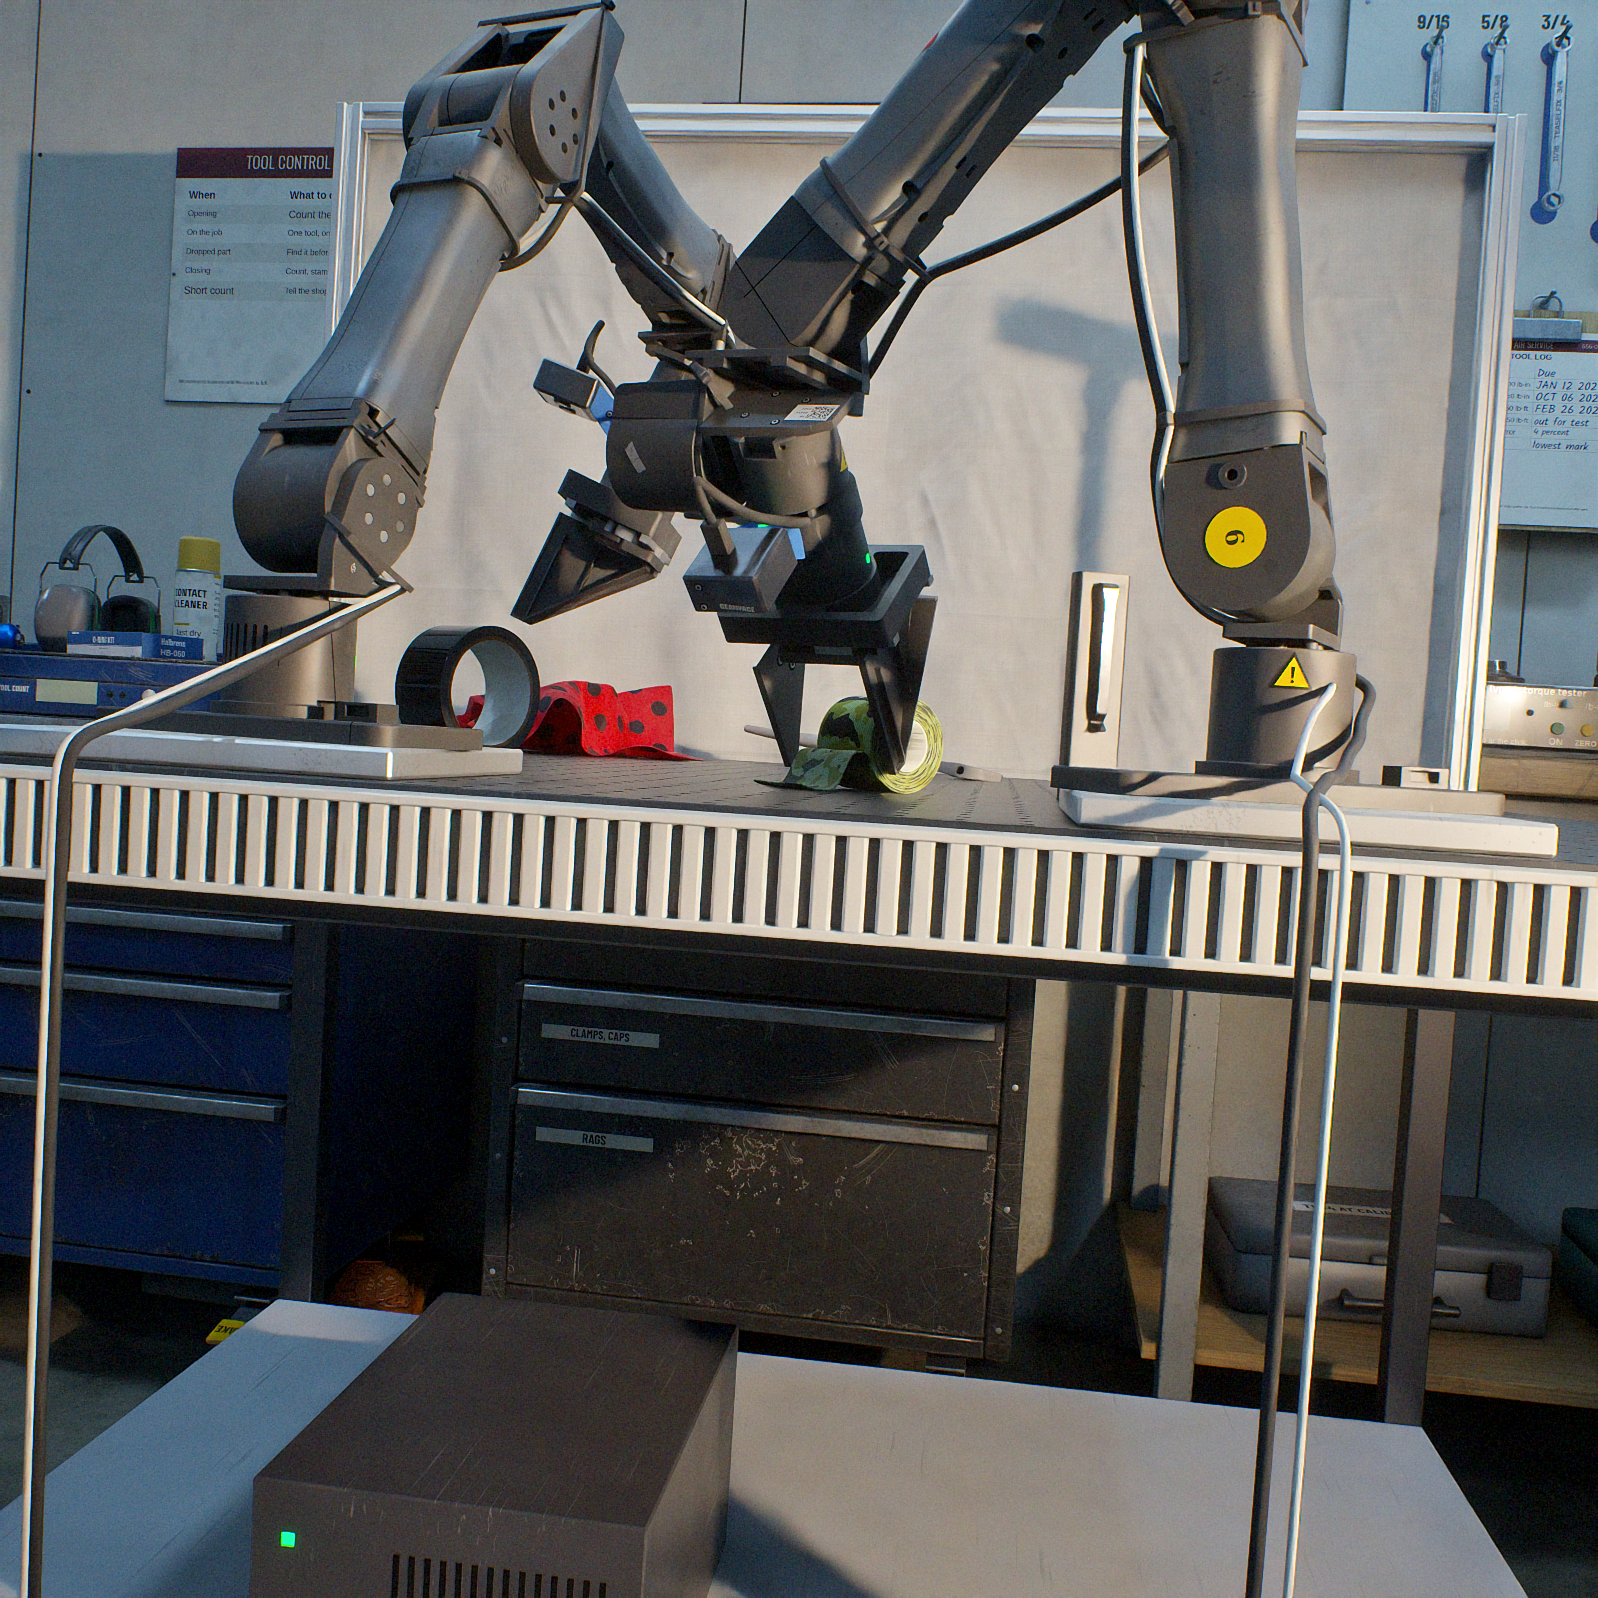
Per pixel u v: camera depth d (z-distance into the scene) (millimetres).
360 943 2006
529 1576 927
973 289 1636
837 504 800
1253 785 638
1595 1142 2258
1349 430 1601
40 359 2599
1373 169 1588
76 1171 1962
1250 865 563
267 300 2530
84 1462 1315
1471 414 1558
